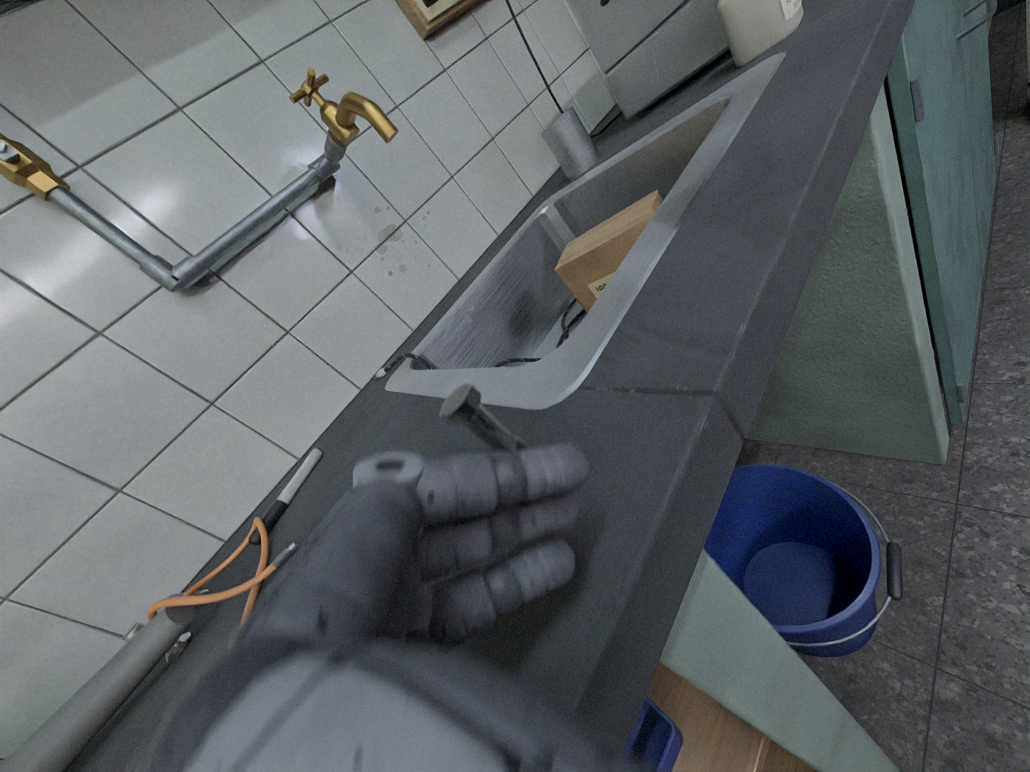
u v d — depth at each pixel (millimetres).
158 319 507
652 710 424
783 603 745
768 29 413
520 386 264
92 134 470
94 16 469
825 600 708
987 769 499
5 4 433
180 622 321
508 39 820
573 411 207
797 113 272
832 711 362
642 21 537
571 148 642
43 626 453
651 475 145
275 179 580
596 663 114
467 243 770
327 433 602
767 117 302
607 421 183
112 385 483
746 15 413
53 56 451
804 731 321
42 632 452
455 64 749
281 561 331
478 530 100
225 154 545
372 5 658
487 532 101
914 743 548
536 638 131
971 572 620
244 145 557
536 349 680
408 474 84
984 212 872
